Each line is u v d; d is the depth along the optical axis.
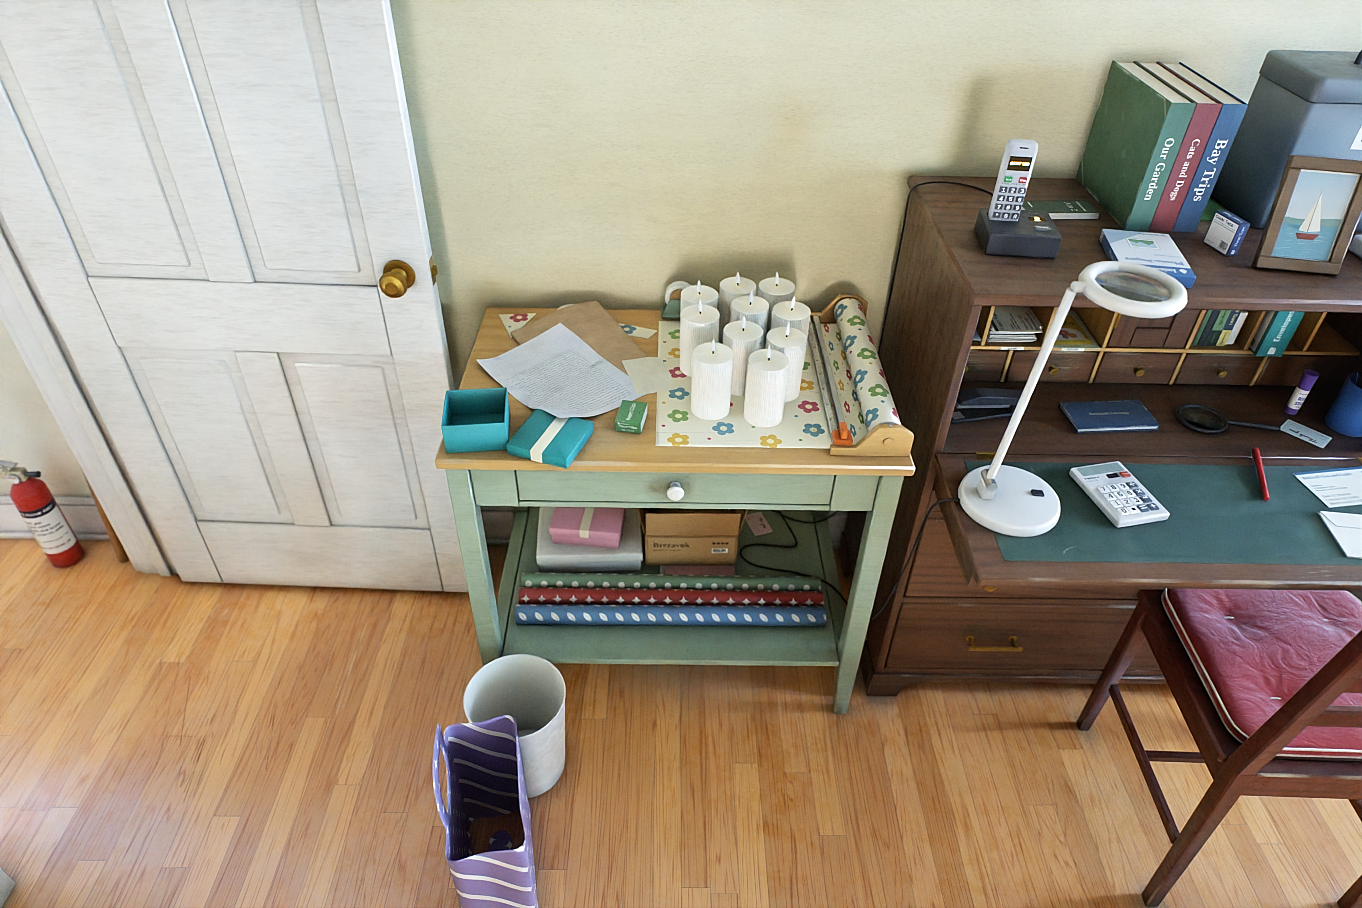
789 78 1.685
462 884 1.471
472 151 1.772
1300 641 1.601
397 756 1.926
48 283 1.742
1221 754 1.468
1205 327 1.739
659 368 1.765
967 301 1.442
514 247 1.904
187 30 1.444
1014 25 1.628
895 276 1.898
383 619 2.224
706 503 1.628
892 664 2.010
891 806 1.861
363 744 1.947
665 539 2.055
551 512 2.173
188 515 2.137
